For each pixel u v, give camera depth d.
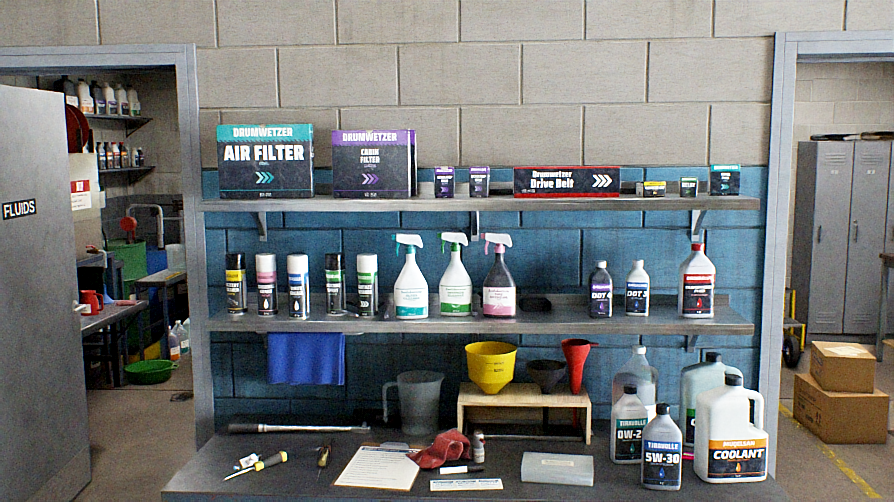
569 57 2.521
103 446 4.744
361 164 2.425
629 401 2.280
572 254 2.608
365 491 2.139
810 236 6.834
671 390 2.648
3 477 3.335
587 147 2.556
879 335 6.327
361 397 2.730
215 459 2.365
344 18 2.555
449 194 2.404
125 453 4.634
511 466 2.294
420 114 2.580
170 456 4.583
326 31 2.565
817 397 4.775
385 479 2.204
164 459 4.540
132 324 6.402
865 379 4.667
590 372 2.659
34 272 3.628
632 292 2.446
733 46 2.481
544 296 2.628
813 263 6.821
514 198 2.382
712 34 2.484
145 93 7.494
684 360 2.630
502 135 2.571
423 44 2.553
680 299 2.426
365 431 2.559
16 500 3.439
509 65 2.538
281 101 2.607
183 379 6.071
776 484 2.158
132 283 6.375
